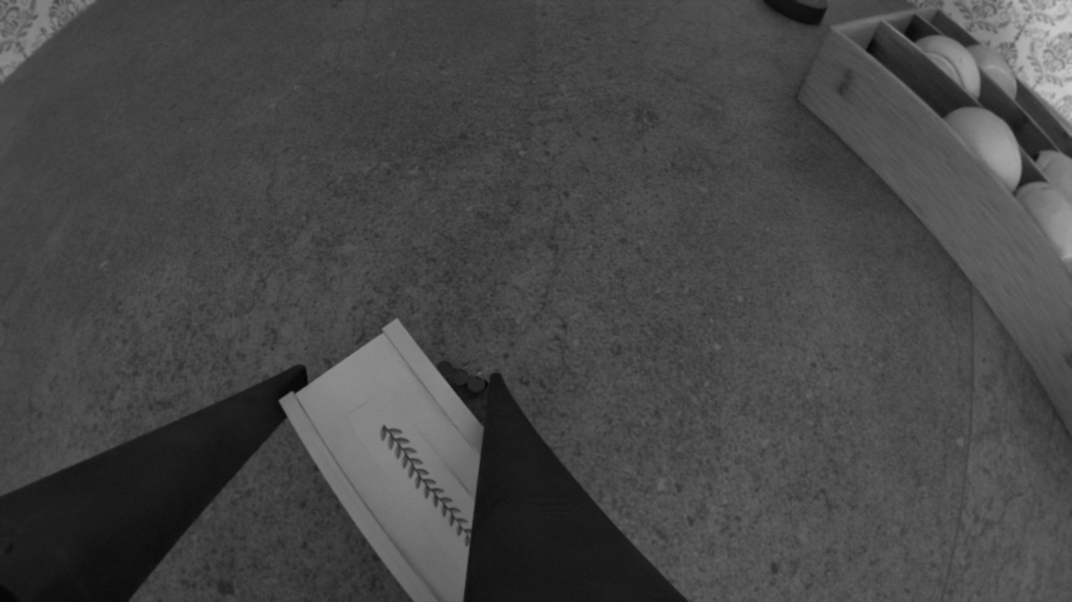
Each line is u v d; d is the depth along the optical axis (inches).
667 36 12.22
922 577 5.86
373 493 5.03
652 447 7.01
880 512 6.48
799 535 6.36
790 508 6.57
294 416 5.27
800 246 8.96
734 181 9.65
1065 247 6.72
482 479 3.65
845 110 10.18
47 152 9.67
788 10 13.55
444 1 12.58
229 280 7.97
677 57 11.72
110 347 7.16
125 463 3.01
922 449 7.00
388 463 5.19
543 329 7.85
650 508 6.58
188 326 7.49
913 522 6.36
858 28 9.85
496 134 9.87
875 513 6.48
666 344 7.82
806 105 11.15
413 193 9.03
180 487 3.27
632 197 9.24
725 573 6.11
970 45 11.80
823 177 9.98
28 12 11.48
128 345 7.21
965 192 8.18
